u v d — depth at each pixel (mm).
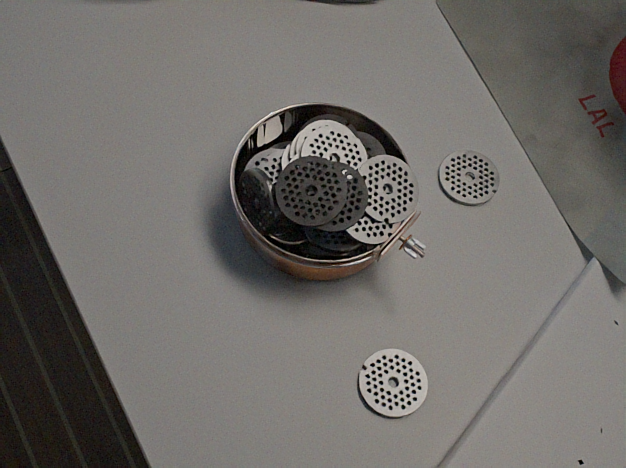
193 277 718
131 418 663
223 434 665
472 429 672
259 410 676
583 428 681
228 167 765
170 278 715
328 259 736
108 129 769
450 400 695
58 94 779
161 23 824
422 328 719
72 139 761
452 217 767
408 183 694
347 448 671
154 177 753
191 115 784
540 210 779
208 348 693
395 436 678
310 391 687
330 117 737
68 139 761
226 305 710
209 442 662
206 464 654
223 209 747
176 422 666
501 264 752
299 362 696
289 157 699
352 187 676
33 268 1497
